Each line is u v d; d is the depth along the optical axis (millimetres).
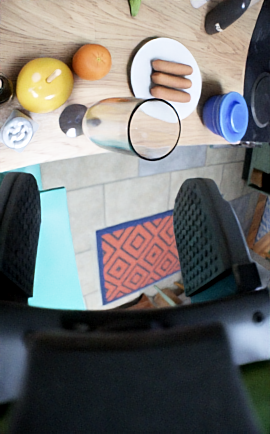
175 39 334
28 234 83
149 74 340
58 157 331
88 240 1567
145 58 317
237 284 60
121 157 1431
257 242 3870
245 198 2698
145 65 326
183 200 103
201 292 84
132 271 1980
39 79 199
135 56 301
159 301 2342
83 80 294
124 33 283
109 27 267
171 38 329
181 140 457
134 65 309
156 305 2550
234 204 2567
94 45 235
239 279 60
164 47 322
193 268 88
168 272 2332
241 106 392
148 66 330
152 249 1999
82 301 515
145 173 1597
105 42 276
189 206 95
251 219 3135
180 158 1726
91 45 234
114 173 1454
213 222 75
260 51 485
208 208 79
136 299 2241
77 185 1342
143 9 280
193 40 355
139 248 1894
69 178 1292
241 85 493
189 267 91
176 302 2239
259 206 3146
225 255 67
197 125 464
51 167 1199
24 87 199
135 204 1668
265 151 1974
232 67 446
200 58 385
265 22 449
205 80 420
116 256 1782
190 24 335
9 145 200
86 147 351
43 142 307
